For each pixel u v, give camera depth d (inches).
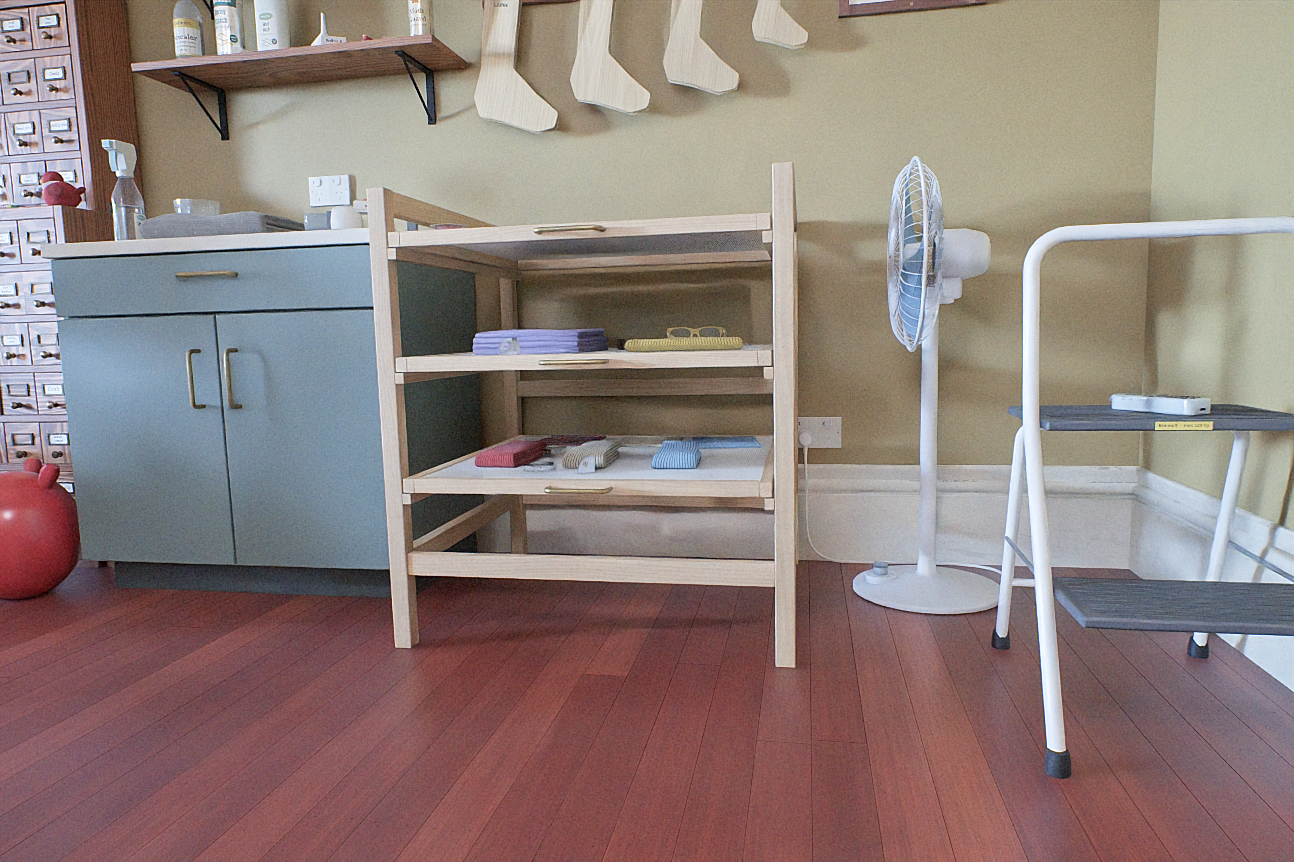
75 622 68.61
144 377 71.84
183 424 71.68
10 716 51.42
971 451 78.25
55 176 82.35
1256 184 55.82
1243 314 57.52
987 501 77.84
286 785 42.65
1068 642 59.08
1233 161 58.82
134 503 73.57
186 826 39.25
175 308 70.47
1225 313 59.98
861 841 36.83
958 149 75.31
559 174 82.38
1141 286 73.87
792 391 53.61
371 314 67.20
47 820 40.03
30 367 83.80
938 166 75.80
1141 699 49.93
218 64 79.67
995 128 74.54
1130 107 72.34
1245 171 57.22
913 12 74.65
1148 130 72.29
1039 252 46.23
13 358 83.92
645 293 82.20
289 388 69.37
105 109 86.03
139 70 80.94
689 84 77.34
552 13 80.62
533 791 41.52
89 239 84.07
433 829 38.52
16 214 81.96
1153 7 71.11
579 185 82.14
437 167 84.63
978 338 76.93
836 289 78.77
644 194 81.06
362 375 68.00
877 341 78.64
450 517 78.78
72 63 83.21
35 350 83.36
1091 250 74.27
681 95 79.28
